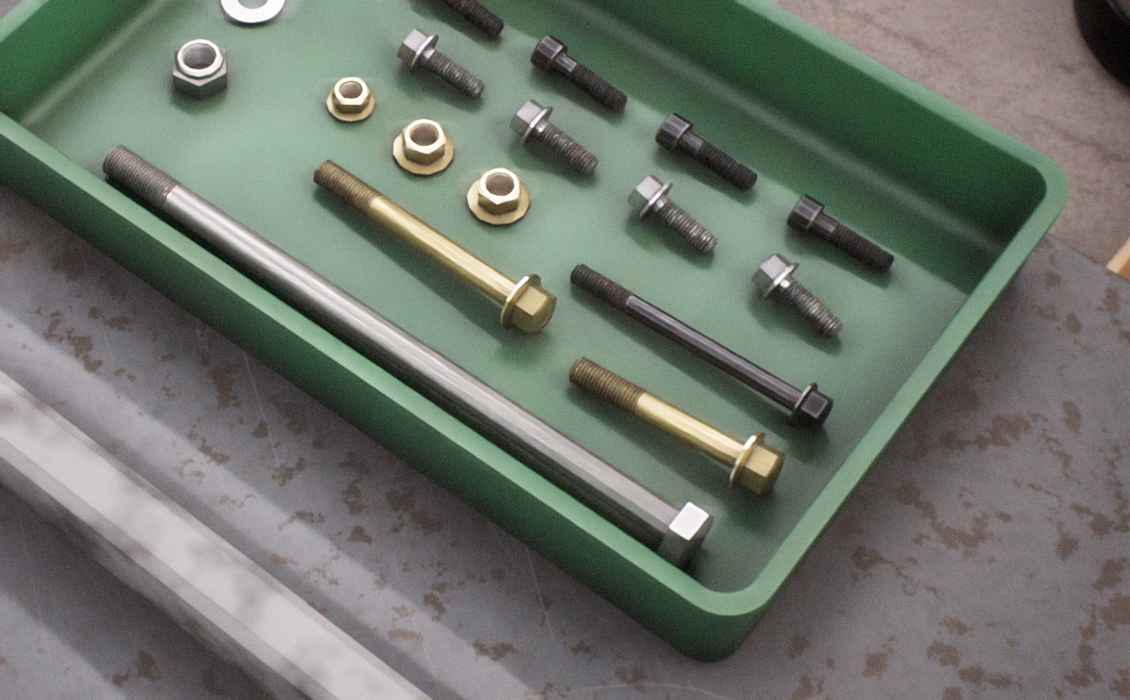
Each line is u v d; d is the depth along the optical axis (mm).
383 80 803
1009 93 1497
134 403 730
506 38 814
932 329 742
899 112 747
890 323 743
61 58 792
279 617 641
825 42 752
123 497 665
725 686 673
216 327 736
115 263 761
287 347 709
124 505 663
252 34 815
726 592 687
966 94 1497
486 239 763
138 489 666
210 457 718
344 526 704
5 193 778
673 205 757
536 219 768
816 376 732
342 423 725
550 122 792
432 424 668
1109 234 1431
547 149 785
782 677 675
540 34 815
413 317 745
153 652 680
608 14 815
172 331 746
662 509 686
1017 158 725
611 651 680
